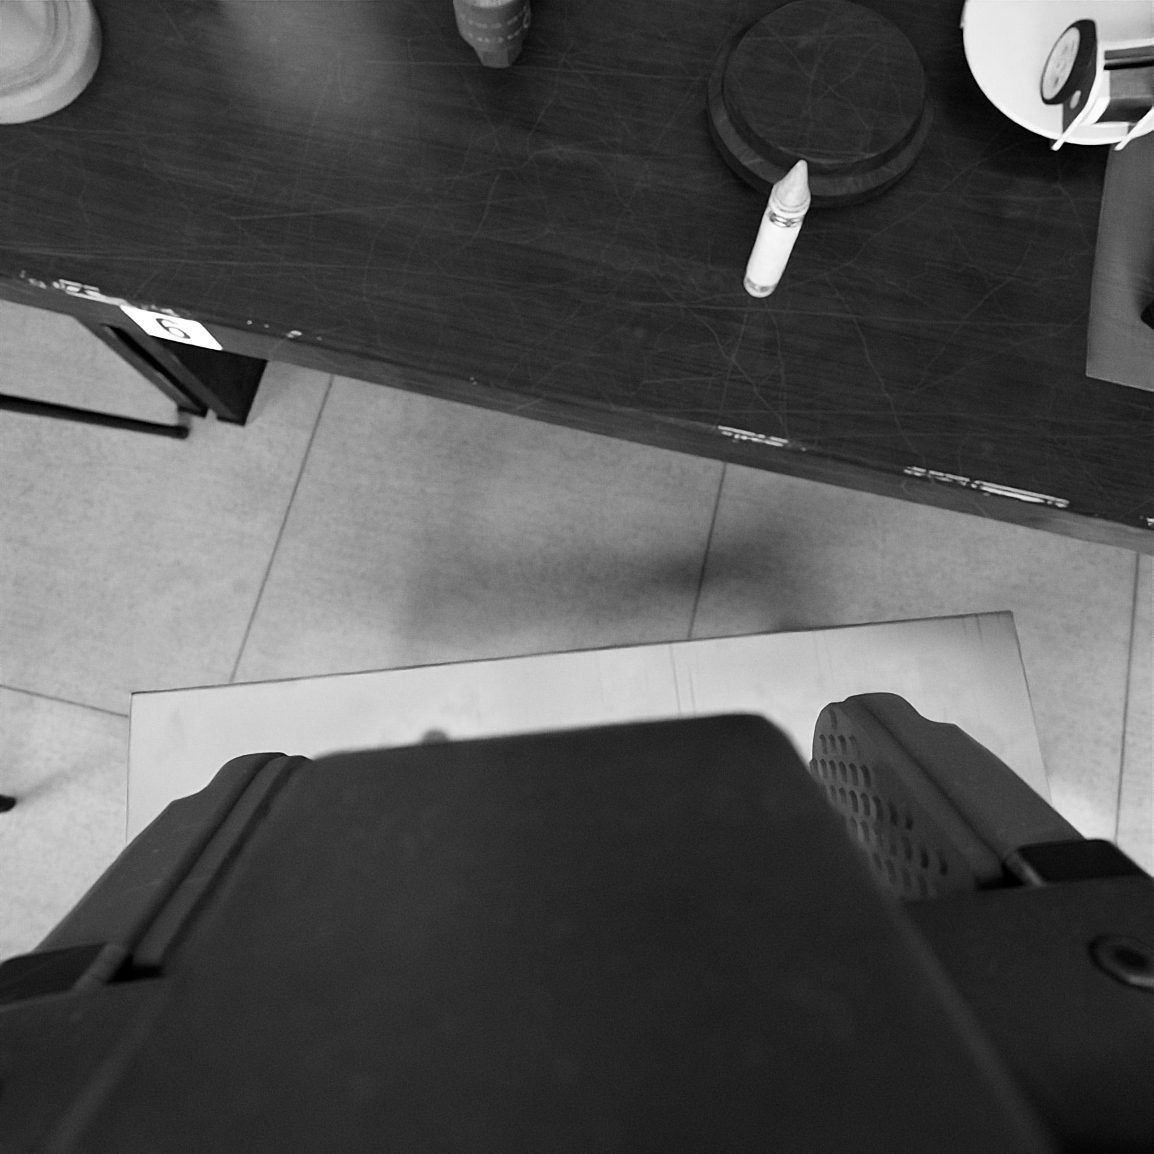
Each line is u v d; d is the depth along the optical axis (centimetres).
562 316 38.0
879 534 113.8
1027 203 39.7
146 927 7.8
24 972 7.2
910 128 37.9
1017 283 38.7
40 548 111.9
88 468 114.7
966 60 41.6
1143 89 37.0
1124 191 39.8
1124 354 37.8
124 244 38.6
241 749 47.6
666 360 37.6
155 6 41.7
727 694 48.7
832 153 37.4
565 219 39.2
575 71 41.2
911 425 36.9
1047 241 39.2
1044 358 37.8
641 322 38.0
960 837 8.2
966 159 40.2
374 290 38.2
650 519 113.9
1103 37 36.9
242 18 41.7
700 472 115.6
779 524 114.0
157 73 40.8
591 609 110.8
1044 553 113.4
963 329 38.1
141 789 47.0
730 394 37.2
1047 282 38.7
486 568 112.0
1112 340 38.0
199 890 8.4
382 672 48.7
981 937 5.9
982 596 111.9
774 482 115.4
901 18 42.1
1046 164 40.2
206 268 38.4
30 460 114.8
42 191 39.2
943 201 39.7
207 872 8.7
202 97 40.6
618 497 114.6
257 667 108.5
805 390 37.3
